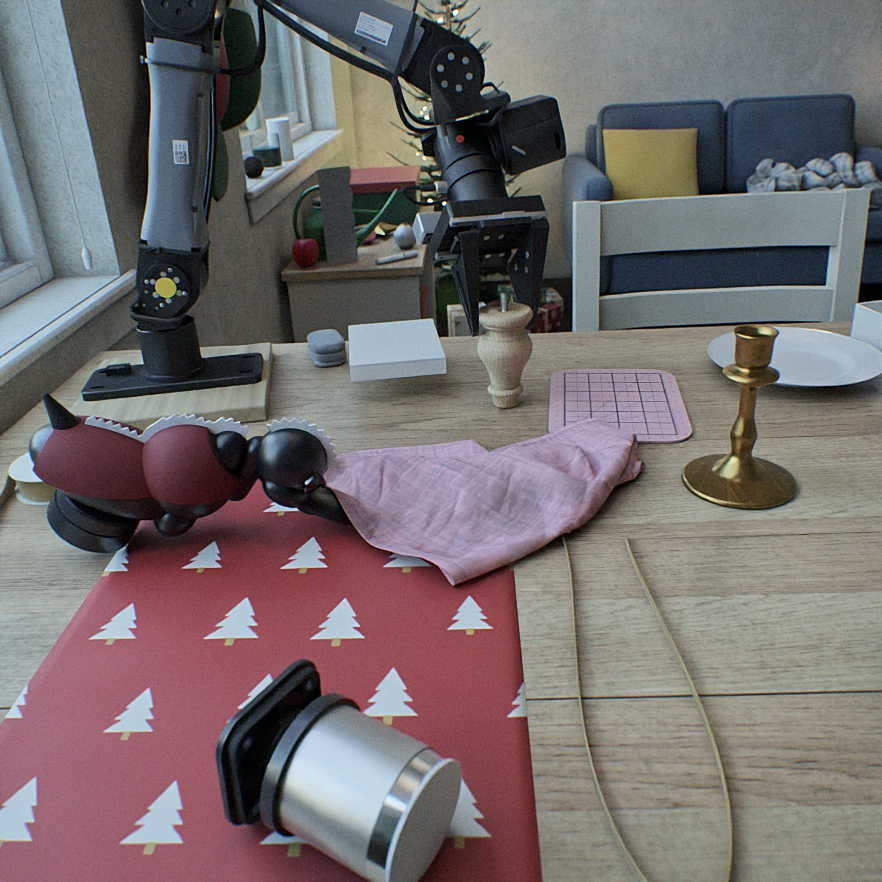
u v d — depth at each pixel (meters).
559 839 0.377
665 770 0.410
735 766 0.409
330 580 0.571
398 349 0.861
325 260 2.261
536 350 0.974
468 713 0.451
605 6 3.569
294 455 0.583
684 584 0.547
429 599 0.547
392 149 3.856
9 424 0.896
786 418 0.770
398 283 2.193
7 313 1.058
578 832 0.380
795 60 3.641
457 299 3.580
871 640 0.488
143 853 0.381
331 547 0.609
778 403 0.802
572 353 0.959
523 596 0.545
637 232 1.151
